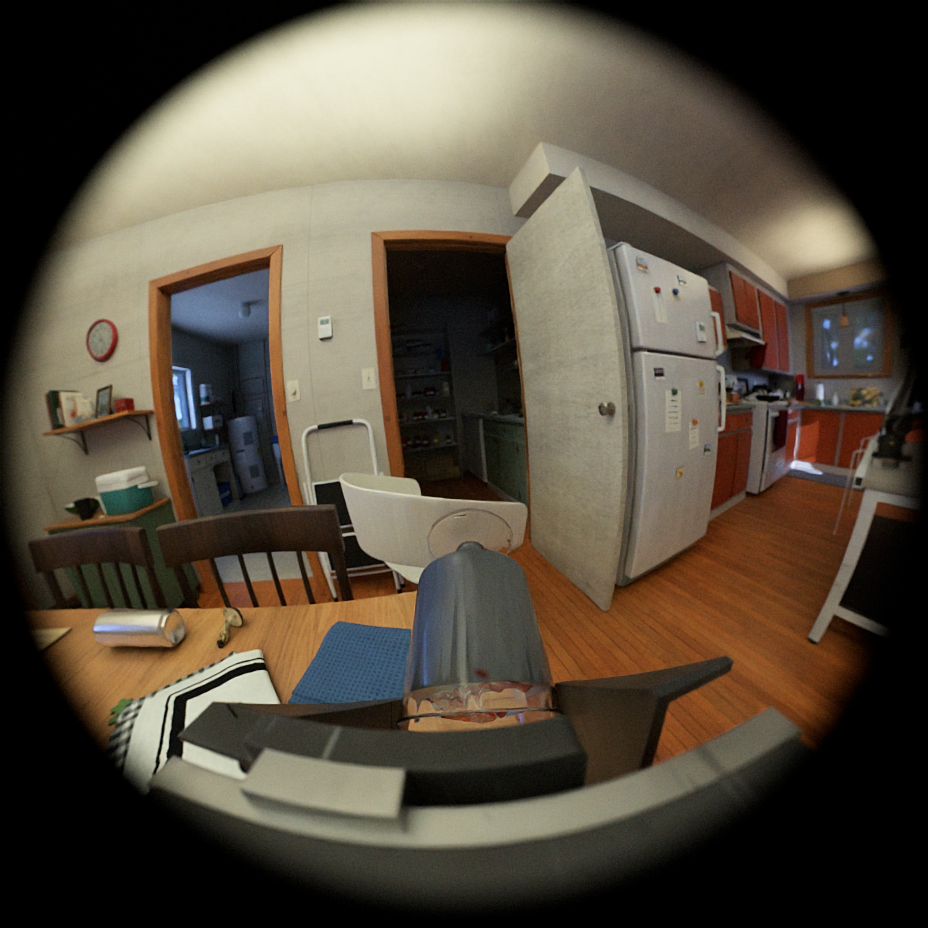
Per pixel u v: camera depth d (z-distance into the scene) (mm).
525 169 1211
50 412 745
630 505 1193
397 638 308
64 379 854
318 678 236
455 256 2544
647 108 673
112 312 911
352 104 686
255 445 3897
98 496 989
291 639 300
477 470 3629
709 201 1202
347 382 1452
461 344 3863
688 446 1161
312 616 354
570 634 1066
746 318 1792
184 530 388
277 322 1270
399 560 782
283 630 315
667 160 959
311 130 767
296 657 269
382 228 1330
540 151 1030
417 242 1422
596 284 929
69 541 304
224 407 3732
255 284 2169
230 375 3912
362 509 783
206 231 1017
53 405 743
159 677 185
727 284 1699
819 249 1266
